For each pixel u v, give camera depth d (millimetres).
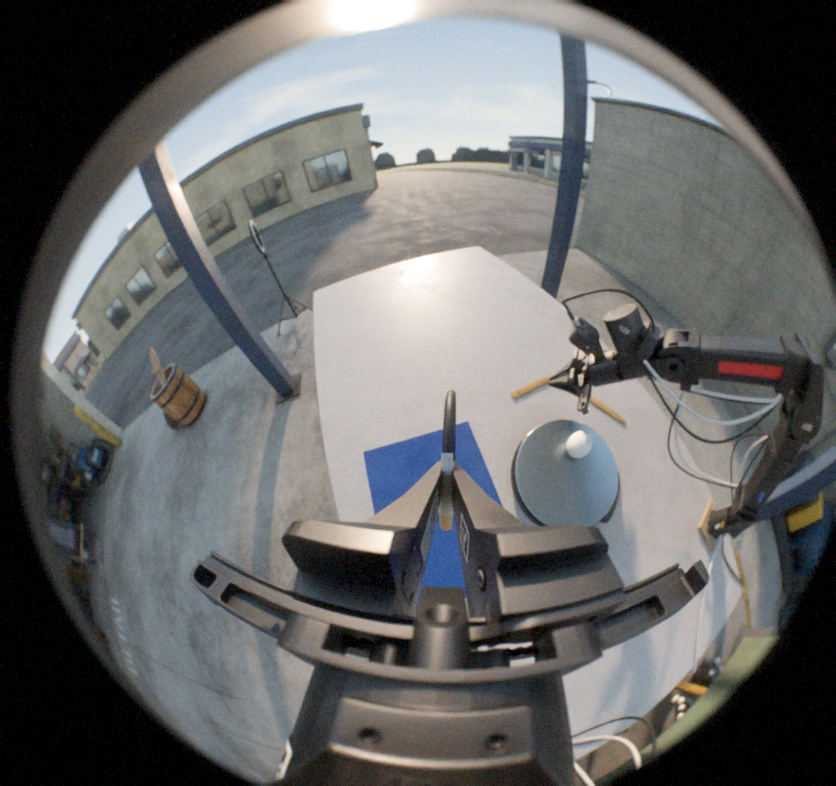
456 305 663
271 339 1972
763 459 104
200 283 716
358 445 442
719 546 177
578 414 433
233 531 989
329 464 424
